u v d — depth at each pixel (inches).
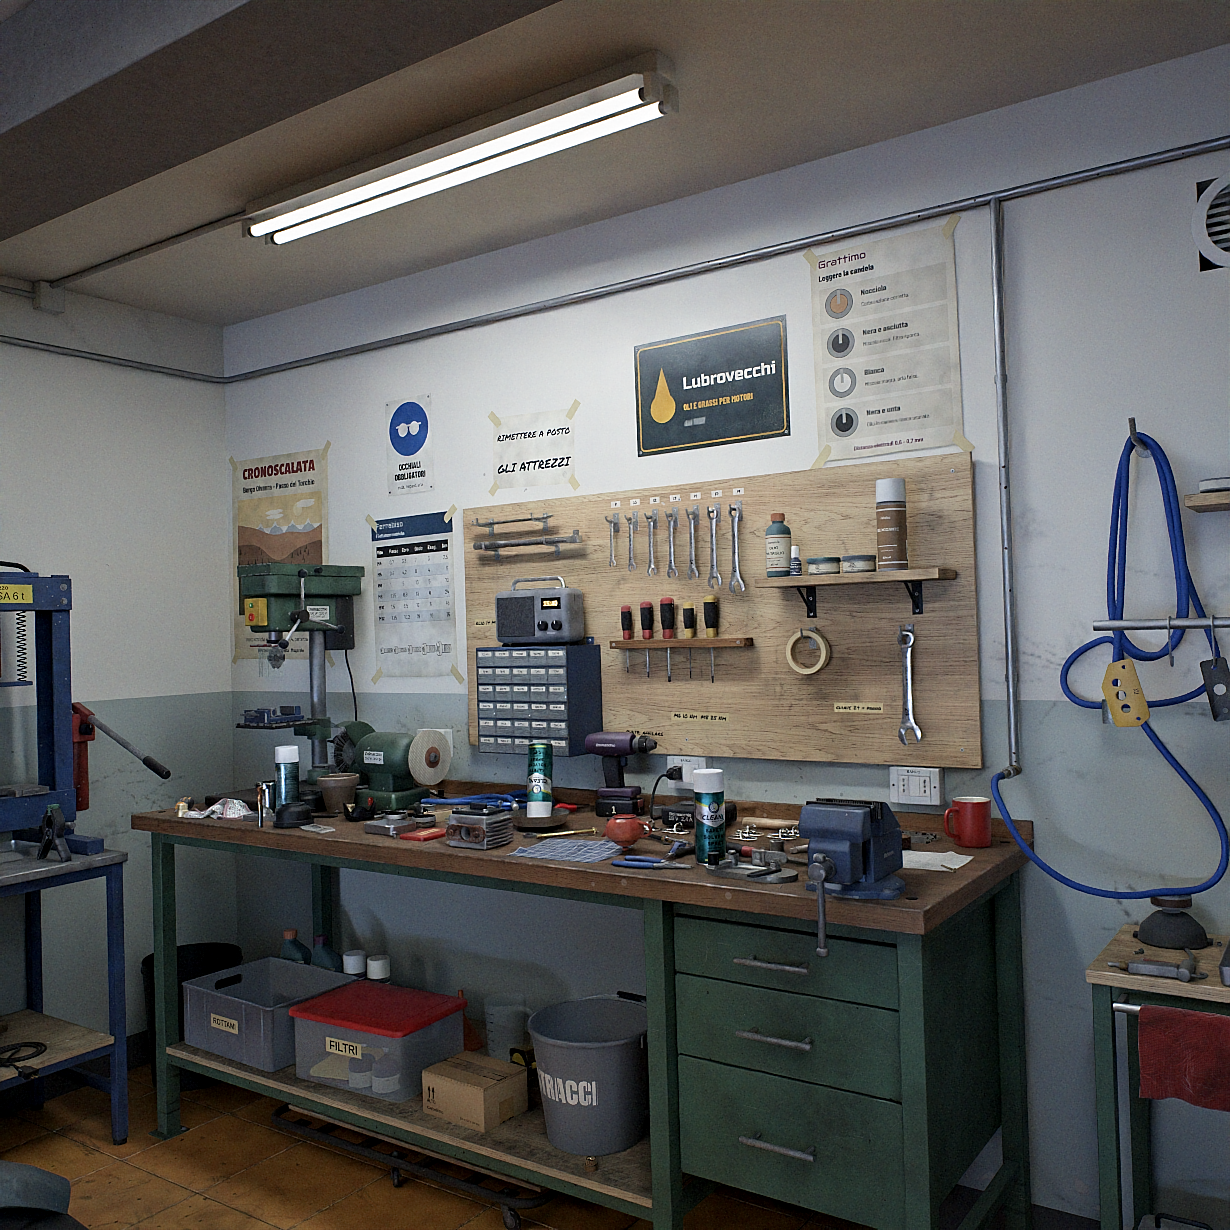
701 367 114.56
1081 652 93.35
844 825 75.37
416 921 137.68
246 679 156.21
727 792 113.01
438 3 64.80
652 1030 87.66
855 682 104.03
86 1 73.32
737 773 112.36
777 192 109.73
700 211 114.66
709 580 111.56
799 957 81.84
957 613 98.63
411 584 137.82
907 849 93.18
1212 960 81.54
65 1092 136.71
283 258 130.85
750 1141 82.25
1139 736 91.35
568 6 79.75
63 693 126.40
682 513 114.62
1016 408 96.84
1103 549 92.88
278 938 152.43
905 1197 76.12
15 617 133.71
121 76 72.09
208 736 154.83
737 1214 104.11
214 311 151.12
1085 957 93.74
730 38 84.73
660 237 117.41
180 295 143.70
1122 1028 92.12
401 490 138.87
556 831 106.28
